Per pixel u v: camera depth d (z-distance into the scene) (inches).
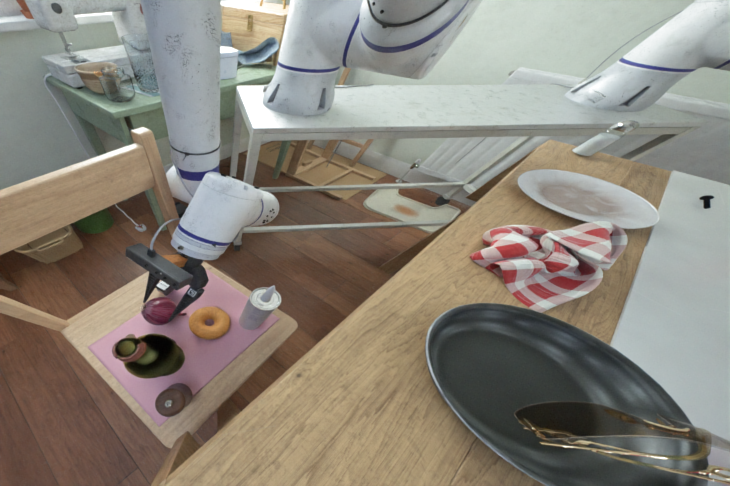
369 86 33.28
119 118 29.63
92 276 45.49
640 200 17.29
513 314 11.21
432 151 58.28
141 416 18.36
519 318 11.23
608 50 35.72
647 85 27.32
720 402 9.94
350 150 70.98
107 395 33.51
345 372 10.52
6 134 37.51
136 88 31.87
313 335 39.21
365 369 10.61
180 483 8.25
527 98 31.45
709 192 18.95
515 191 18.81
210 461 8.62
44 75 34.62
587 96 30.07
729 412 9.72
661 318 12.22
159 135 33.97
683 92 34.12
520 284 13.32
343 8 19.22
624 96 28.37
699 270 14.16
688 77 33.24
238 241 46.62
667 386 10.28
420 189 63.98
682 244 15.43
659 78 26.70
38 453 29.57
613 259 13.47
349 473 8.48
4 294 42.88
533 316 10.93
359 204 59.75
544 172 19.37
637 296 13.00
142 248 16.05
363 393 10.03
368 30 17.36
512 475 8.52
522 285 13.32
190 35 10.67
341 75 58.33
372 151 67.35
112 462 29.16
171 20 10.20
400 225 45.02
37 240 50.55
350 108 28.50
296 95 25.61
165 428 17.93
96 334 22.17
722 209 17.67
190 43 10.93
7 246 14.15
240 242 46.88
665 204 17.93
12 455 29.41
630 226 15.59
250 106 28.38
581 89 30.61
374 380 10.34
